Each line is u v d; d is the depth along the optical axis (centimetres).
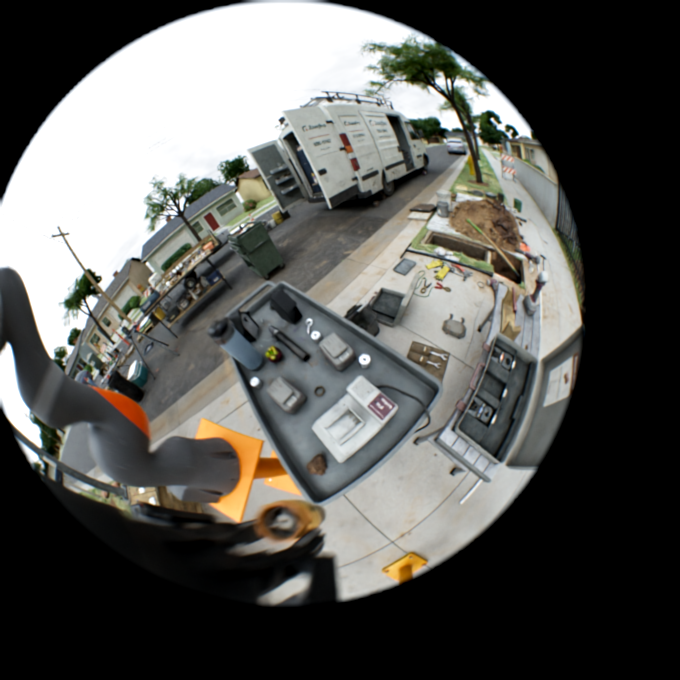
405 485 46.2
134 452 18.1
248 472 36.8
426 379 32.4
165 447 29.3
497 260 101.0
